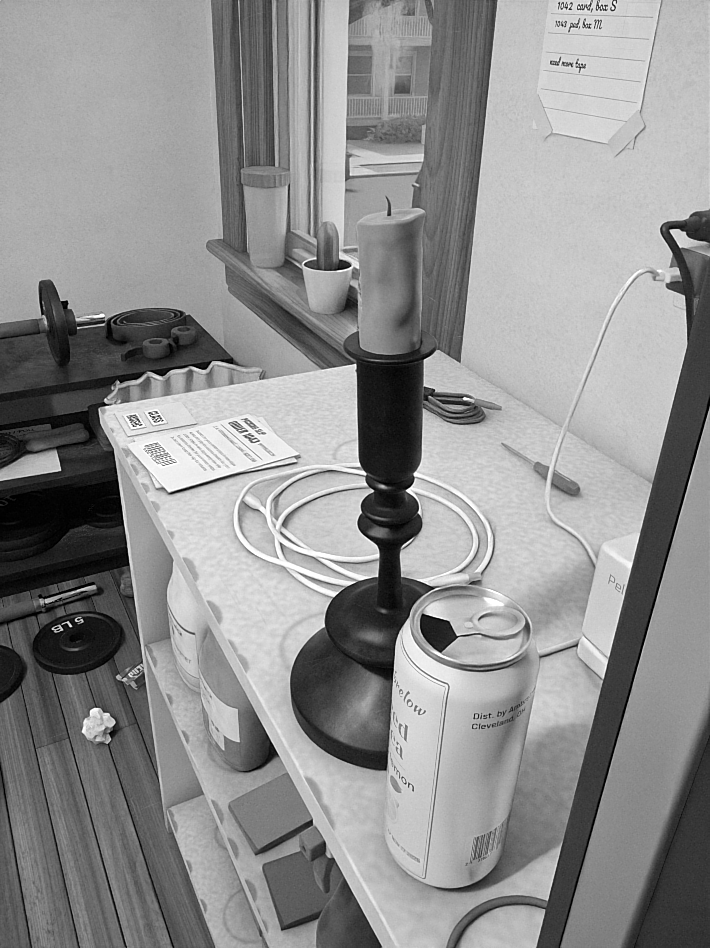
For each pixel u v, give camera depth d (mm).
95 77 1630
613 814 82
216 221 1879
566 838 94
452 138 979
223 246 1776
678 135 716
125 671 1542
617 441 863
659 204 750
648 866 79
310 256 1578
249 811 828
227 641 578
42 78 1588
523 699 353
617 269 812
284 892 754
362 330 398
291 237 1674
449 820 381
